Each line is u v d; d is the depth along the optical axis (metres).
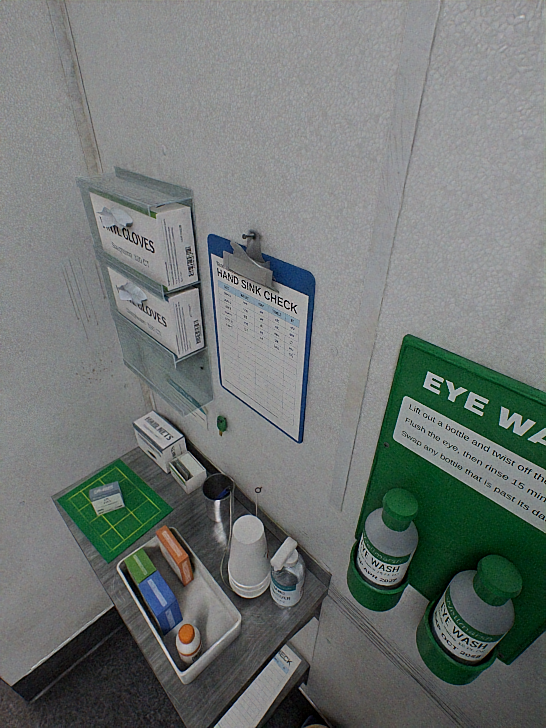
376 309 0.441
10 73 0.649
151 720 1.336
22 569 1.111
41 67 0.673
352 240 0.430
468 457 0.422
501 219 0.318
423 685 0.710
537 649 0.479
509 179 0.303
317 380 0.572
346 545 0.704
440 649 0.464
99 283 0.910
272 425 0.720
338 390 0.548
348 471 0.605
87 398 1.020
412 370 0.428
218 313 0.683
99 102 0.694
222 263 0.614
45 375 0.914
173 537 0.798
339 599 0.813
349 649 0.880
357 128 0.374
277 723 1.334
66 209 0.795
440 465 0.454
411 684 0.741
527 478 0.382
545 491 0.374
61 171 0.760
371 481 0.558
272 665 1.111
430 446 0.454
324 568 0.798
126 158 0.706
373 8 0.323
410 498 0.468
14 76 0.654
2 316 0.797
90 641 1.473
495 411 0.377
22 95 0.672
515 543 0.424
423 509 0.505
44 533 1.111
